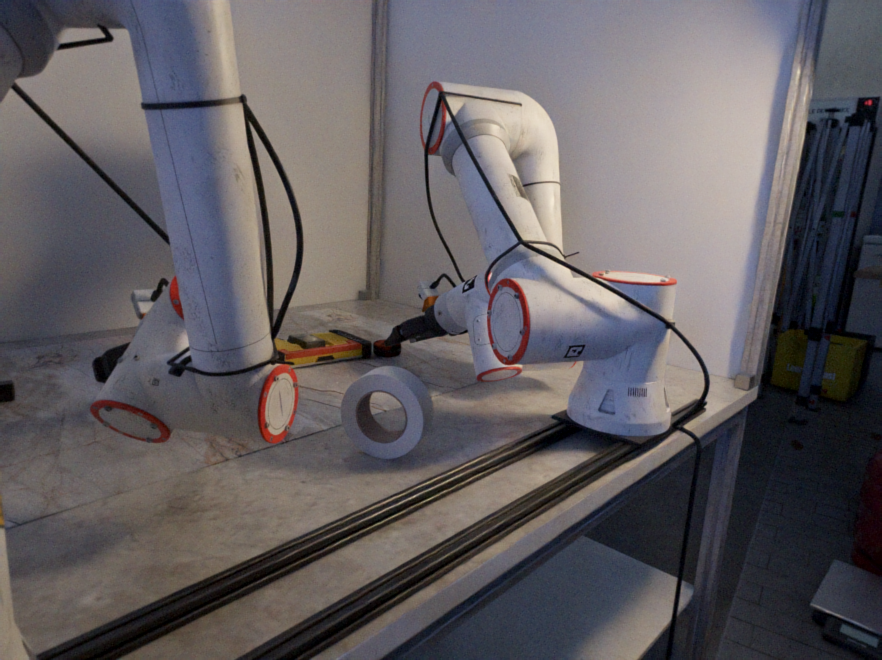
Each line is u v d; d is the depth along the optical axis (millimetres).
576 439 925
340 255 1849
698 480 2442
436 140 1048
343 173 1801
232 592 534
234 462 792
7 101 1193
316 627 480
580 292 831
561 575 1396
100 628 469
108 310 1396
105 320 1395
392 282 1907
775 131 1174
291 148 1660
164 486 723
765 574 1853
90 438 836
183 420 623
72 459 774
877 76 5119
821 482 2489
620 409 878
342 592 554
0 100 475
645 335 864
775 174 1157
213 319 567
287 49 1599
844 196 2906
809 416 3256
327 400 1026
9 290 1252
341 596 549
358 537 634
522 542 659
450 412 1007
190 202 522
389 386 801
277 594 547
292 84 1627
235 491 720
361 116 1811
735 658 1508
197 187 518
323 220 1780
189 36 474
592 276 824
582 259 1472
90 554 591
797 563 1920
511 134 1067
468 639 1184
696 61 1249
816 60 1115
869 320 4782
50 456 779
